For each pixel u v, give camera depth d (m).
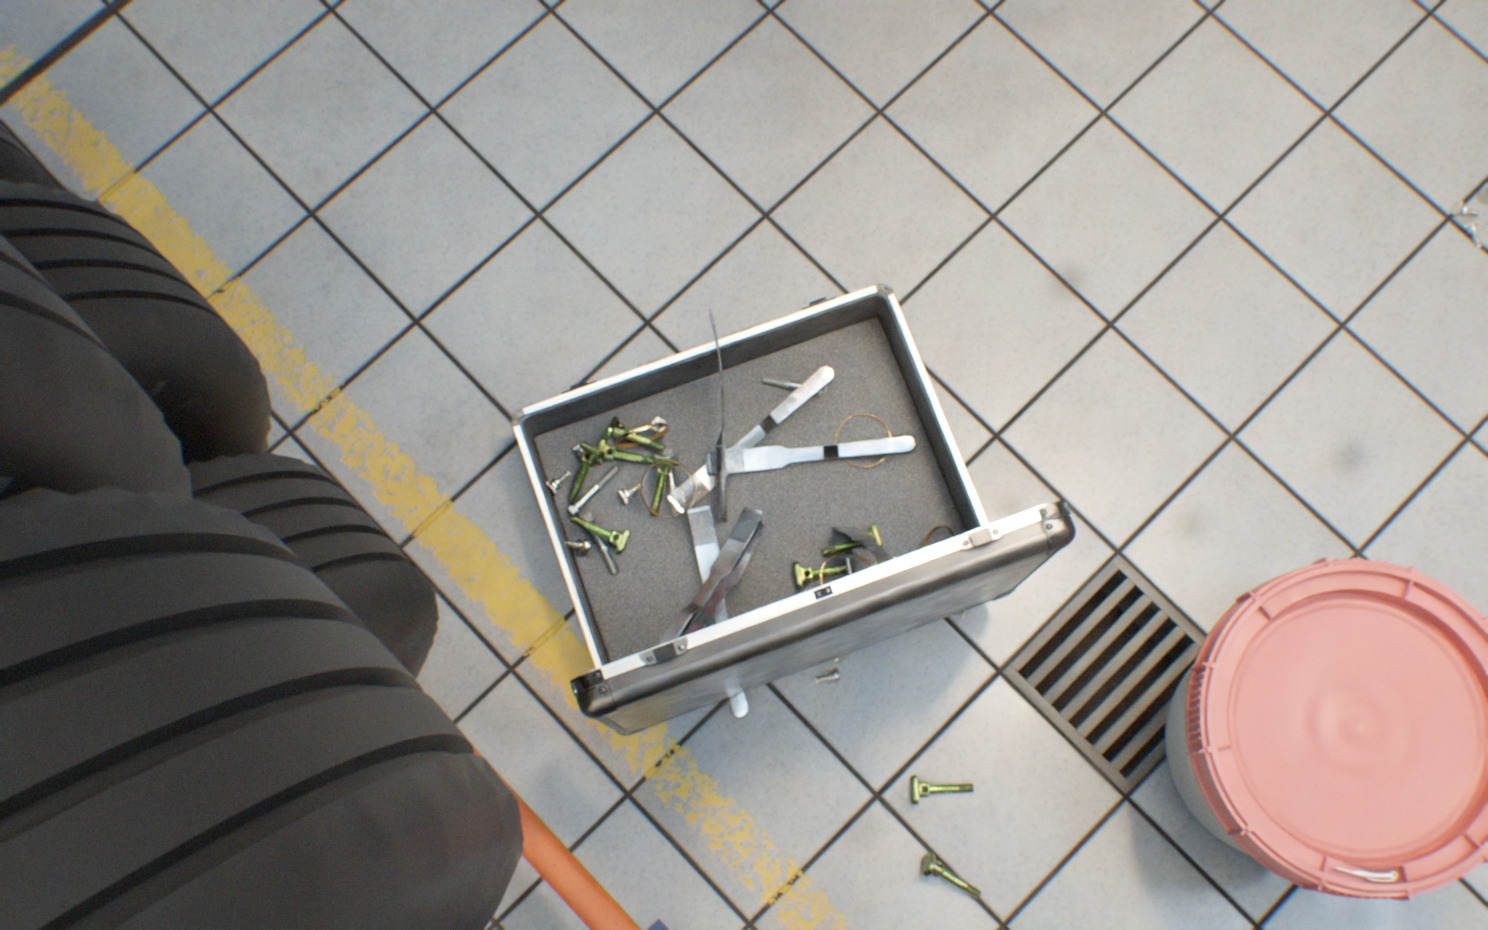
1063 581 1.750
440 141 1.880
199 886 0.389
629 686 1.292
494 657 1.731
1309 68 1.901
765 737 1.709
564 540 1.711
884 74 1.900
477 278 1.838
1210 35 1.912
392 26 1.917
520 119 1.886
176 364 1.255
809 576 1.725
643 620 1.729
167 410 1.309
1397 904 1.666
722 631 1.302
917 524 1.754
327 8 1.924
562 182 1.867
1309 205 1.858
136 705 0.417
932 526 1.754
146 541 0.482
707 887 1.671
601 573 1.742
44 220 1.216
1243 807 1.436
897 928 1.661
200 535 0.511
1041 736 1.709
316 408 1.801
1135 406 1.799
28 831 0.369
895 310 1.739
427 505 1.772
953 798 1.693
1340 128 1.882
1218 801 1.447
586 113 1.888
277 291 1.834
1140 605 1.744
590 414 1.781
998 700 1.718
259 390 1.421
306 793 0.451
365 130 1.884
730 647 1.300
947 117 1.886
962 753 1.705
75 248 1.216
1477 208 1.857
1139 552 1.758
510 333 1.821
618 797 1.694
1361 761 1.469
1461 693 1.482
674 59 1.906
